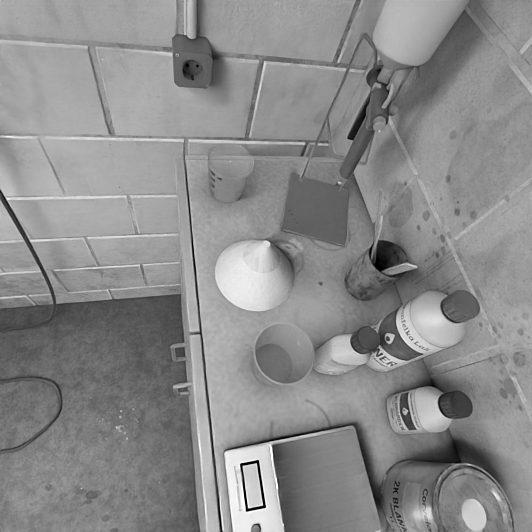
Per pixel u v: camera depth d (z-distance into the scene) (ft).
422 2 1.208
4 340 4.574
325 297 2.096
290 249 2.210
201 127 2.622
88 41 1.956
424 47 1.341
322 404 1.793
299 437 1.616
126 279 4.631
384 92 1.556
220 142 2.793
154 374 4.756
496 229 1.530
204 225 2.166
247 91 2.412
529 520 1.461
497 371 1.571
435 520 1.269
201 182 2.322
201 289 1.960
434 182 1.875
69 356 4.644
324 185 2.518
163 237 3.884
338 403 1.811
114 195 3.149
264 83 2.381
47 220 3.264
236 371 1.785
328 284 2.143
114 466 4.170
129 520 3.956
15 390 4.332
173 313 5.214
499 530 1.304
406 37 1.316
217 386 1.732
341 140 2.845
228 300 1.961
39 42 1.913
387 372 1.947
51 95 2.183
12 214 2.812
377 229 1.629
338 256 2.259
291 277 2.067
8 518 3.746
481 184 1.589
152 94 2.304
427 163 1.916
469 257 1.683
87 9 1.801
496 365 1.574
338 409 1.797
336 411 1.790
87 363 4.649
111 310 5.048
